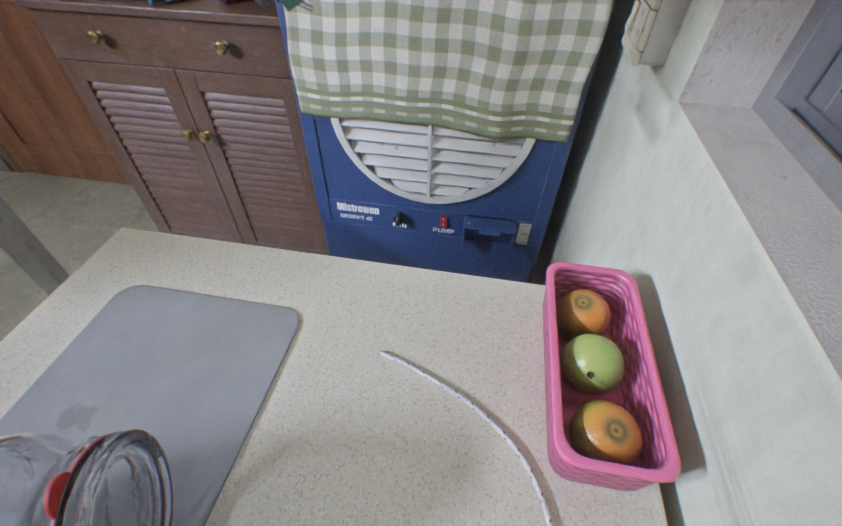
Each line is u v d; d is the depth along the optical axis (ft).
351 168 3.387
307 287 1.822
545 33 2.401
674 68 1.743
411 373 1.533
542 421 1.412
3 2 4.758
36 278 2.672
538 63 2.522
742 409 1.059
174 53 3.576
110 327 1.647
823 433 0.822
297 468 1.296
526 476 1.288
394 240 3.861
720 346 1.183
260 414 1.416
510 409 1.440
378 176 3.366
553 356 1.349
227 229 5.068
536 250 3.643
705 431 1.198
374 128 3.065
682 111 1.617
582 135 3.262
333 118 3.058
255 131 4.032
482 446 1.351
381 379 1.514
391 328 1.674
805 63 1.429
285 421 1.400
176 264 1.910
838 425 0.793
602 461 1.122
